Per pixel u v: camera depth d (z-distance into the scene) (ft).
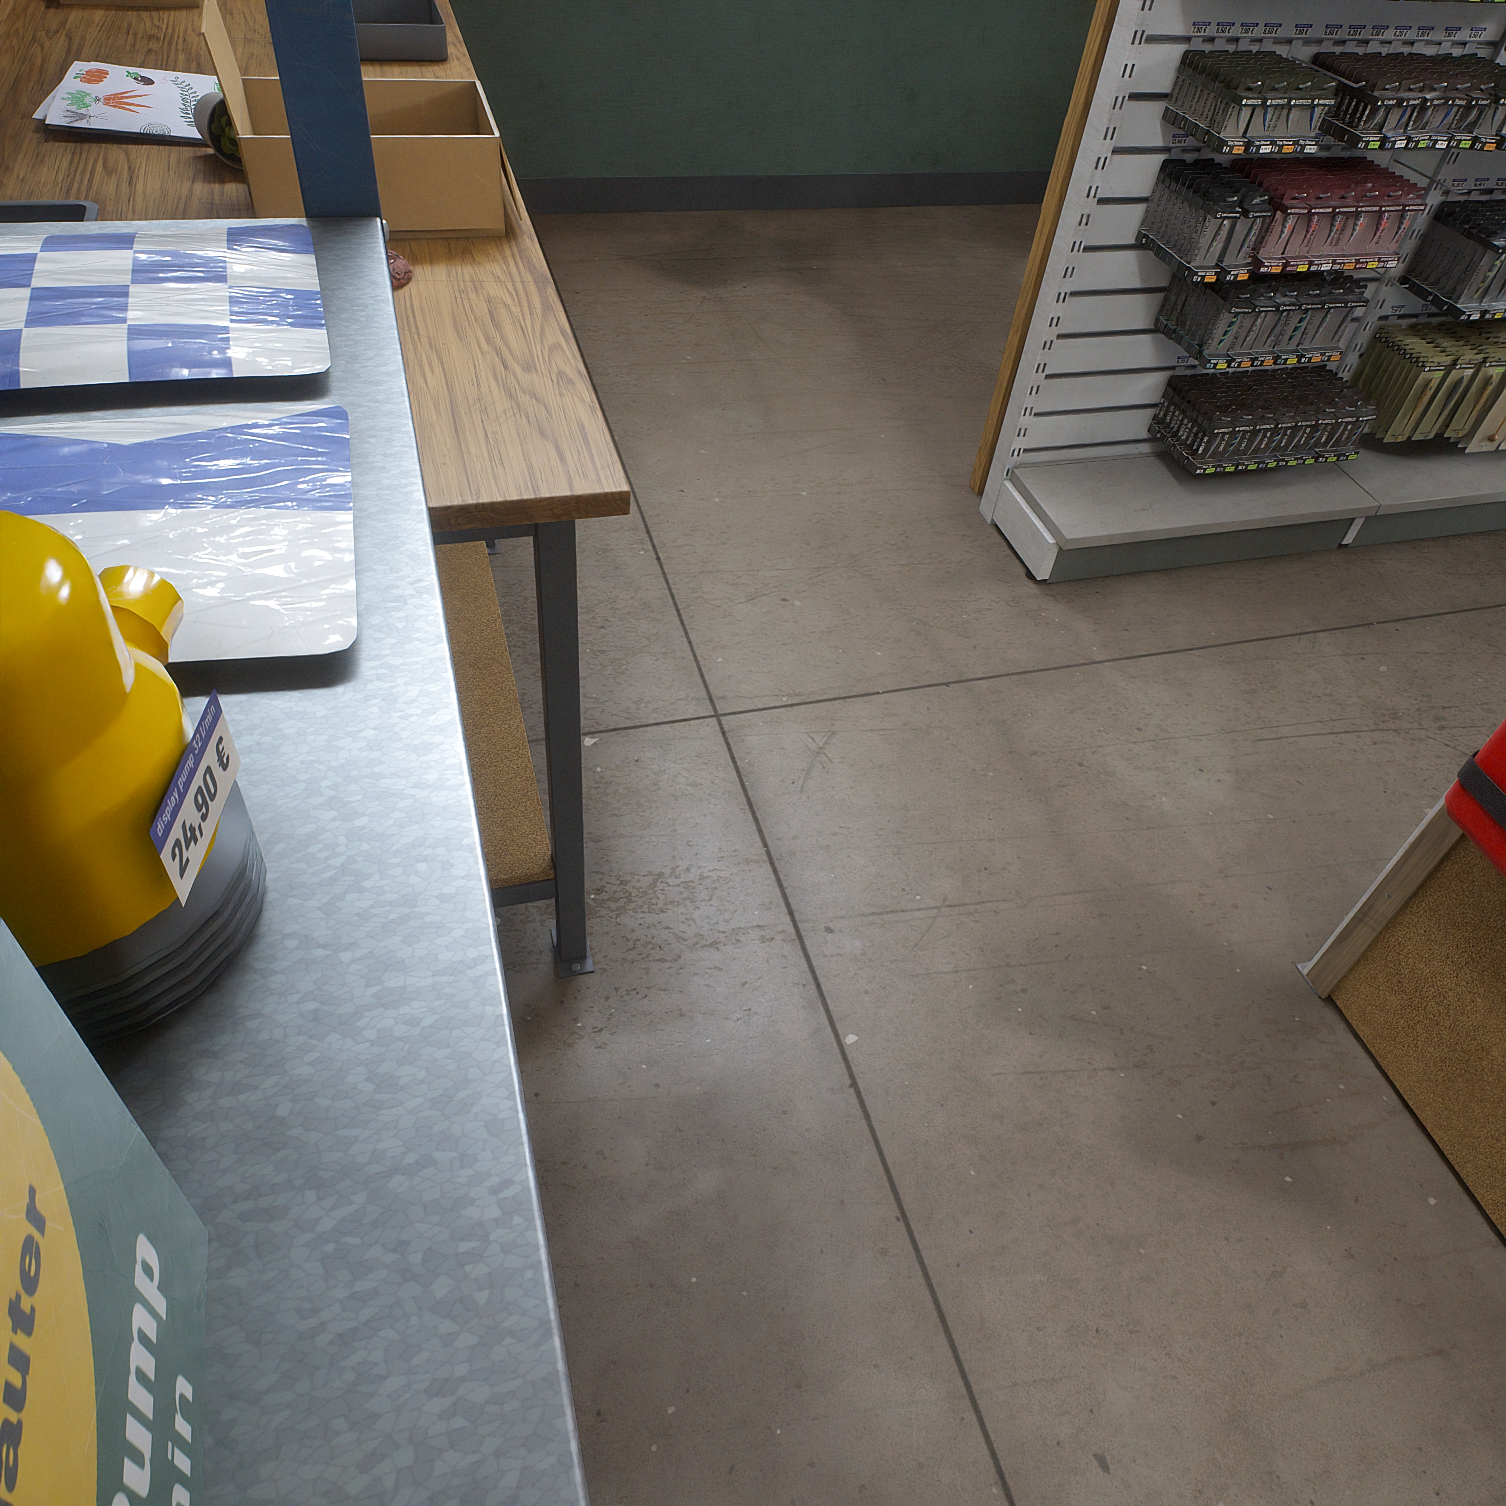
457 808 0.978
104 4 6.491
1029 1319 4.657
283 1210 0.735
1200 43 6.484
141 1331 0.569
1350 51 6.776
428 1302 0.705
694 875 6.071
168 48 6.094
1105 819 6.626
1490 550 9.012
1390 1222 5.087
